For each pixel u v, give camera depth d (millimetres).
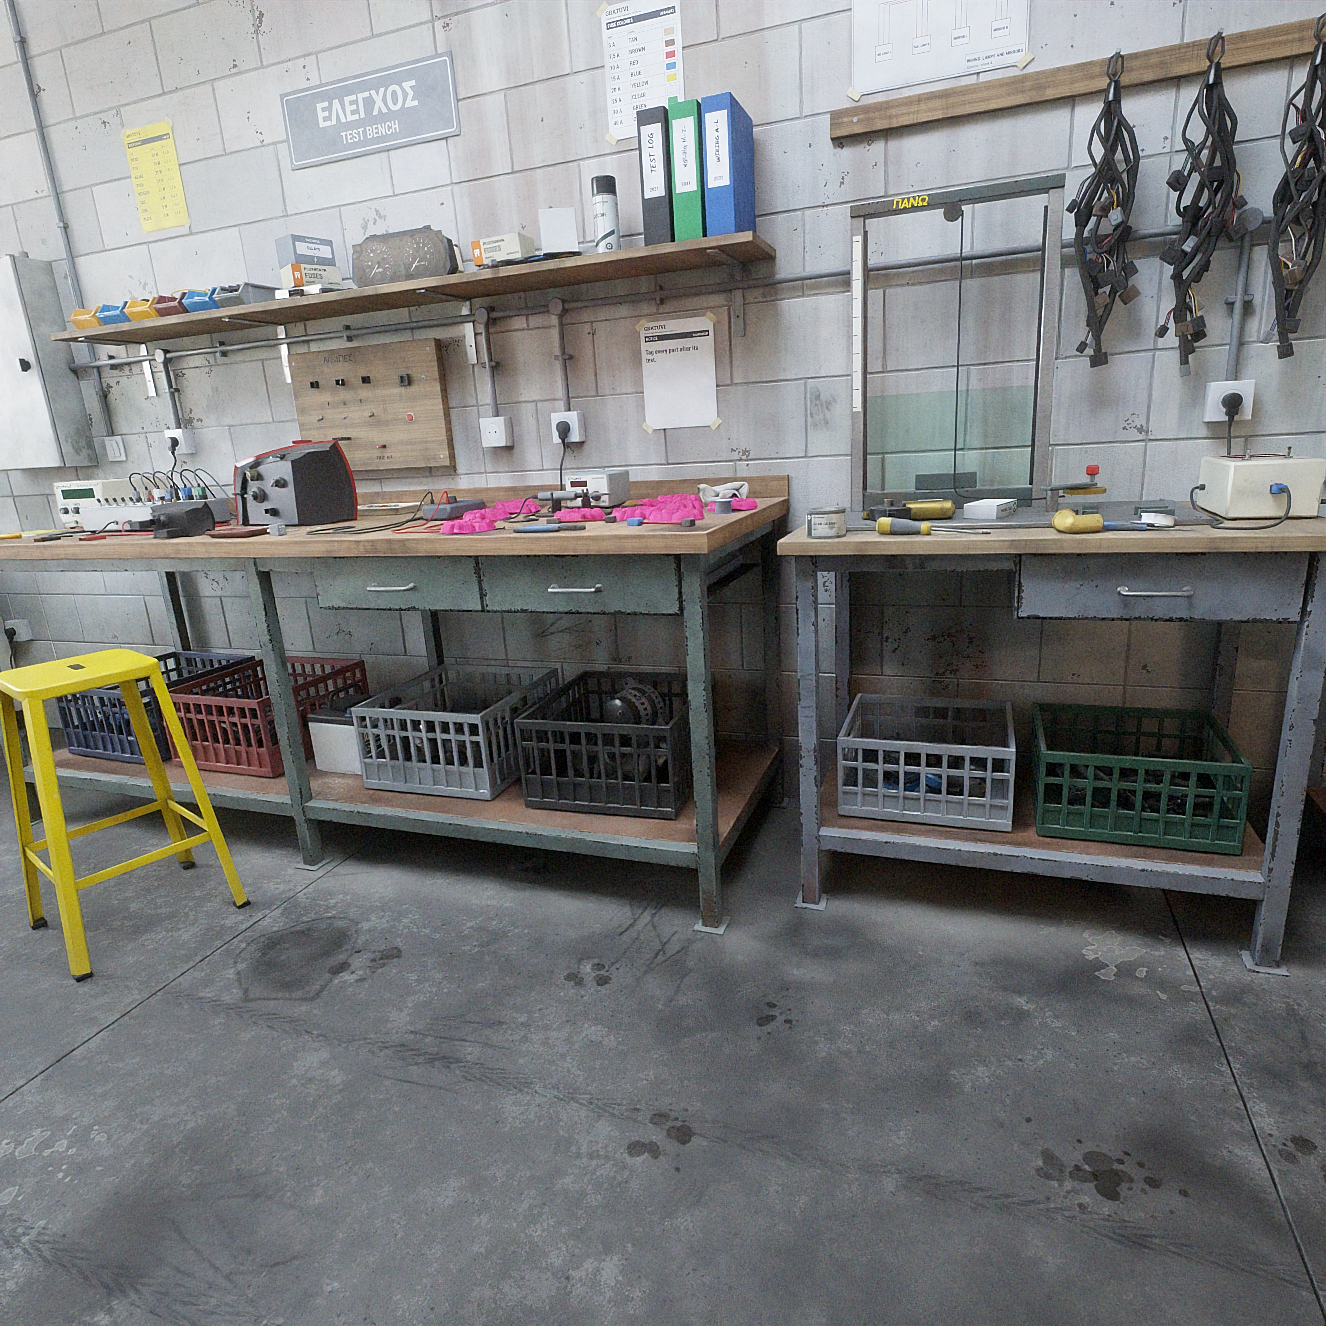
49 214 2865
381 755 2327
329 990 1740
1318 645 1448
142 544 2099
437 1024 1617
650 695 2168
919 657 2254
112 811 2713
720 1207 1200
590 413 2387
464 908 2016
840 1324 1034
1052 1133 1288
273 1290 1120
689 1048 1513
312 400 2641
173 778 2452
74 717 3558
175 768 2531
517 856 2253
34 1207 1270
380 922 1979
